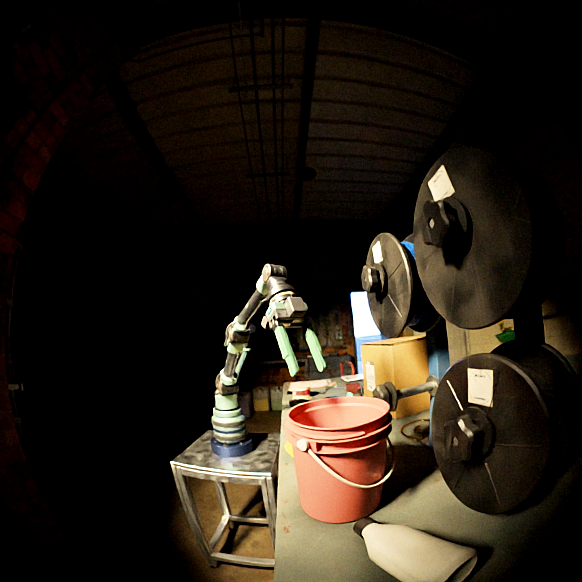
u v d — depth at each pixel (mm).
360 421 384
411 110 2126
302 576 108
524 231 145
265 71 1658
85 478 738
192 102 1866
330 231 4776
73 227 3534
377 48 1374
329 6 872
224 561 419
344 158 3021
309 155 2960
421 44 1233
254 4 828
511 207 158
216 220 4435
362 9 869
